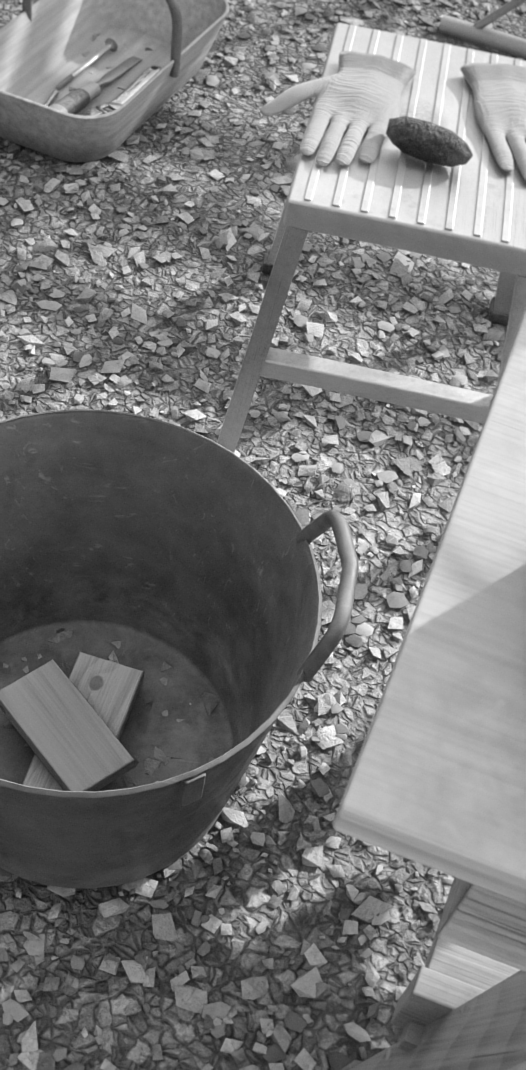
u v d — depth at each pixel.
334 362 1.364
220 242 1.762
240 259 1.754
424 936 1.200
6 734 1.297
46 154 1.865
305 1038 1.138
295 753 1.311
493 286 1.755
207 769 0.968
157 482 1.220
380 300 1.722
